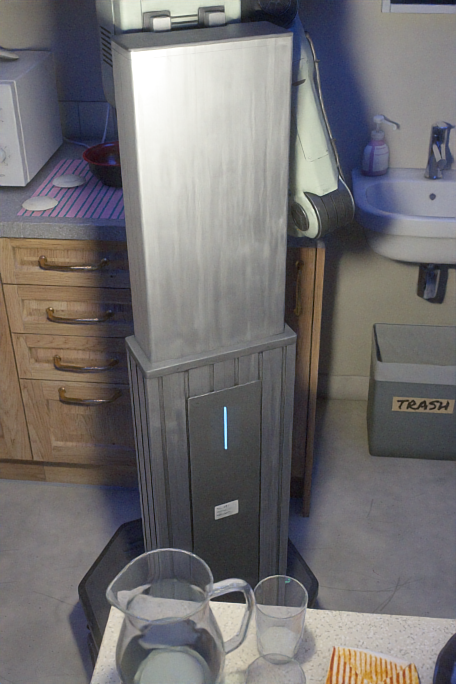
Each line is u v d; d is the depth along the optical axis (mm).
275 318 1312
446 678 1027
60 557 2193
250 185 1172
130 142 1092
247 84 1093
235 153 1137
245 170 1156
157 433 1311
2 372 2149
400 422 2450
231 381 1320
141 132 1066
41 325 2057
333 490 2408
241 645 1080
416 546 2214
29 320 2054
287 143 1162
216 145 1119
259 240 1225
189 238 1174
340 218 1361
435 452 2500
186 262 1192
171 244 1167
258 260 1242
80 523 2301
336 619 1115
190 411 1313
